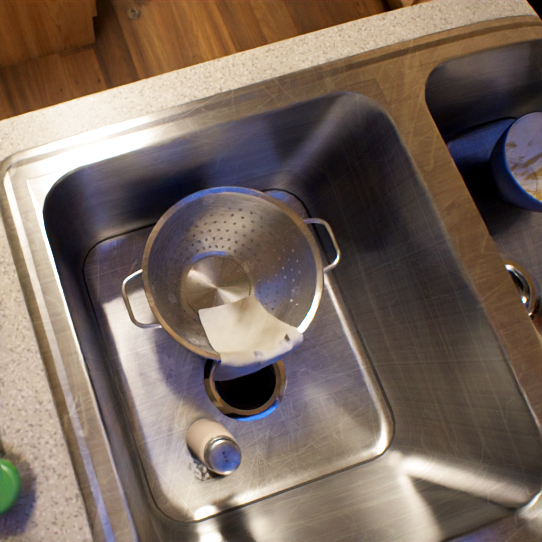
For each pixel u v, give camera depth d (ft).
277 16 4.797
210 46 4.721
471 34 1.279
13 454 1.060
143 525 1.181
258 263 1.688
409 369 1.502
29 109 4.571
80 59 4.686
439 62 1.264
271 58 1.271
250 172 1.631
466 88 1.501
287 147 1.512
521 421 1.108
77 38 4.592
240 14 4.800
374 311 1.600
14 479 0.943
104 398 1.248
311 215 1.802
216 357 1.374
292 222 1.475
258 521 1.466
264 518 1.474
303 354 1.728
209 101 1.228
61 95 4.603
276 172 1.715
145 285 1.416
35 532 1.027
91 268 1.779
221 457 1.310
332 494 1.486
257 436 1.668
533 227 1.831
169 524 1.552
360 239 1.547
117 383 1.682
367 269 1.562
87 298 1.717
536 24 1.296
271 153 1.519
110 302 1.763
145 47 4.717
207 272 1.725
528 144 1.818
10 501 0.928
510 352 1.103
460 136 1.894
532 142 1.809
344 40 1.283
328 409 1.688
